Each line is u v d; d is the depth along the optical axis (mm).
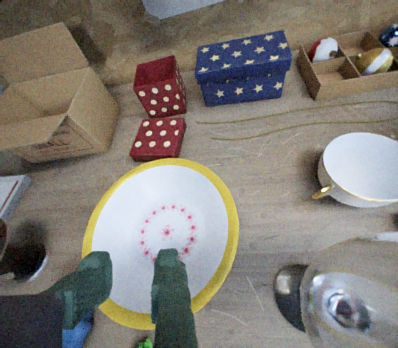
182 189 298
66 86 407
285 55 306
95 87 379
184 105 395
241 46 345
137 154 346
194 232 272
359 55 331
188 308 86
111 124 419
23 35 334
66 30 328
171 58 382
